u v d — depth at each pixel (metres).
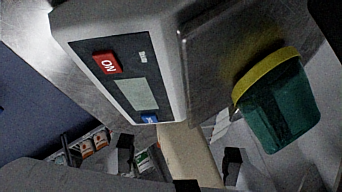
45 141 2.391
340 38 0.193
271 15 0.206
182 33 0.168
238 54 0.240
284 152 1.100
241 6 0.172
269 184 0.132
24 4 0.173
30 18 0.186
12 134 1.956
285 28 0.251
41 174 0.108
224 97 0.348
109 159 0.144
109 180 0.112
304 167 0.943
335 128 0.658
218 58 0.222
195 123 0.384
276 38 0.261
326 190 0.811
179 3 0.171
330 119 0.670
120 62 0.218
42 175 0.107
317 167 0.836
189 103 0.287
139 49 0.201
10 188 0.097
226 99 0.364
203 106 0.328
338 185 0.512
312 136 0.806
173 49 0.212
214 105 0.355
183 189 0.111
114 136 0.157
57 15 0.178
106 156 0.140
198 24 0.169
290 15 0.228
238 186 0.153
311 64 0.676
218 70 0.247
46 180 0.105
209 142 2.028
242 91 0.284
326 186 0.810
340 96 0.592
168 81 0.264
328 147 0.725
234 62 0.253
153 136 0.669
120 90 0.277
